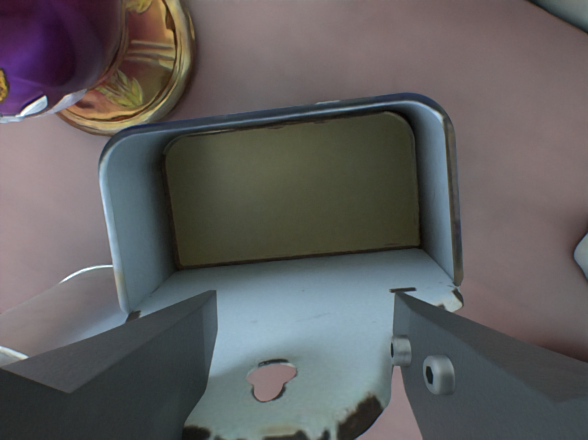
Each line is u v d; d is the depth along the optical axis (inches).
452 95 7.69
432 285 5.85
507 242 7.97
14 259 8.71
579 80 7.51
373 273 6.68
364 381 3.69
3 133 8.37
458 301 5.51
